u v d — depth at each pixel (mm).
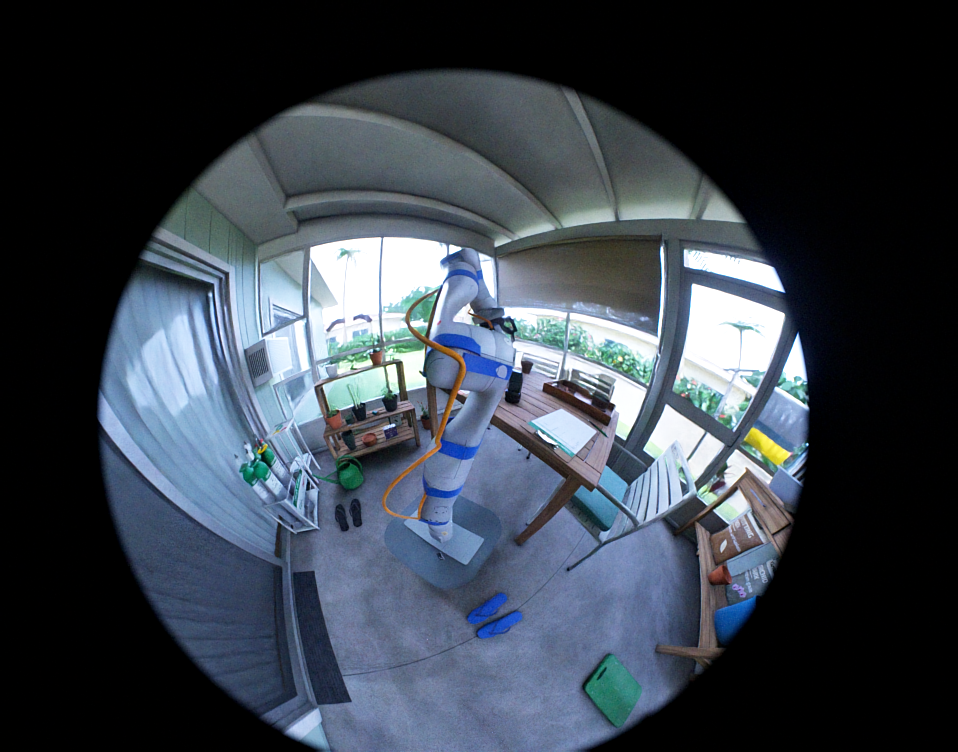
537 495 1040
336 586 383
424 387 1832
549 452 423
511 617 313
